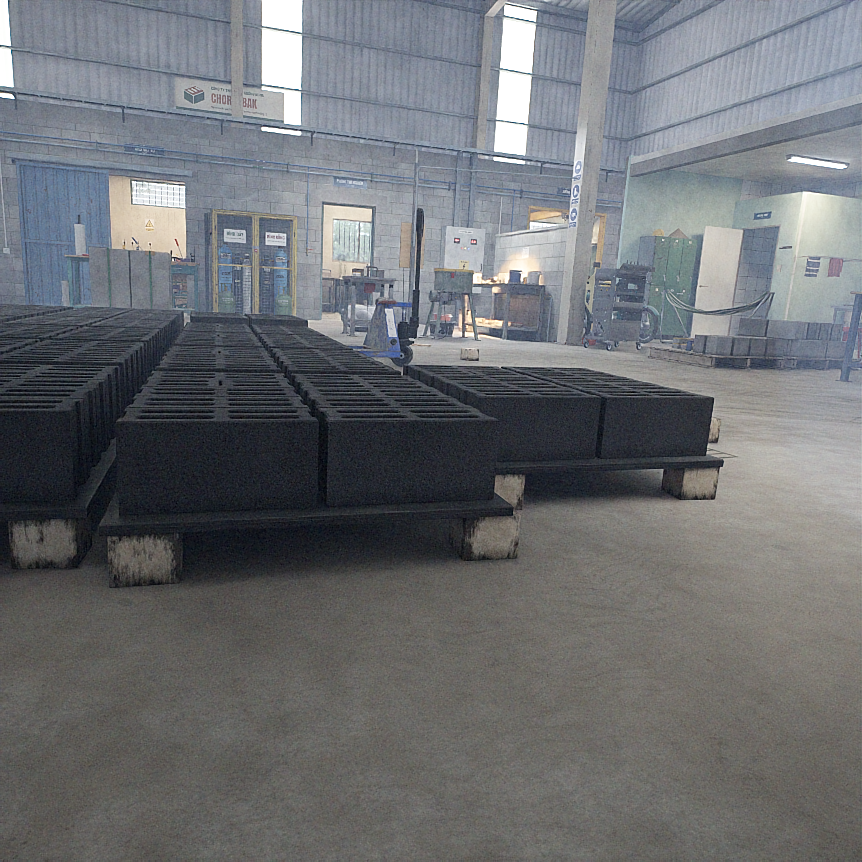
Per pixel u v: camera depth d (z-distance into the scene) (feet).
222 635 3.745
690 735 3.093
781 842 2.497
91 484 4.903
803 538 5.894
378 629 3.906
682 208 39.816
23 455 4.388
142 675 3.327
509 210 42.547
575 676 3.528
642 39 58.319
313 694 3.248
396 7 52.505
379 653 3.648
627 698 3.357
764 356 23.188
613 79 59.520
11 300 34.839
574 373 8.468
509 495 6.185
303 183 38.212
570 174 43.338
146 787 2.597
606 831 2.504
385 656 3.621
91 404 5.246
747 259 42.137
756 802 2.694
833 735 3.151
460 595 4.407
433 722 3.086
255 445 4.445
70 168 34.243
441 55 54.371
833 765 2.941
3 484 4.390
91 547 4.857
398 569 4.766
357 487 4.720
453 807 2.581
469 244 41.296
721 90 50.272
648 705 3.308
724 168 37.869
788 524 6.262
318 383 6.413
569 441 6.421
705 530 5.964
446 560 4.974
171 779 2.645
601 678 3.523
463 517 4.845
